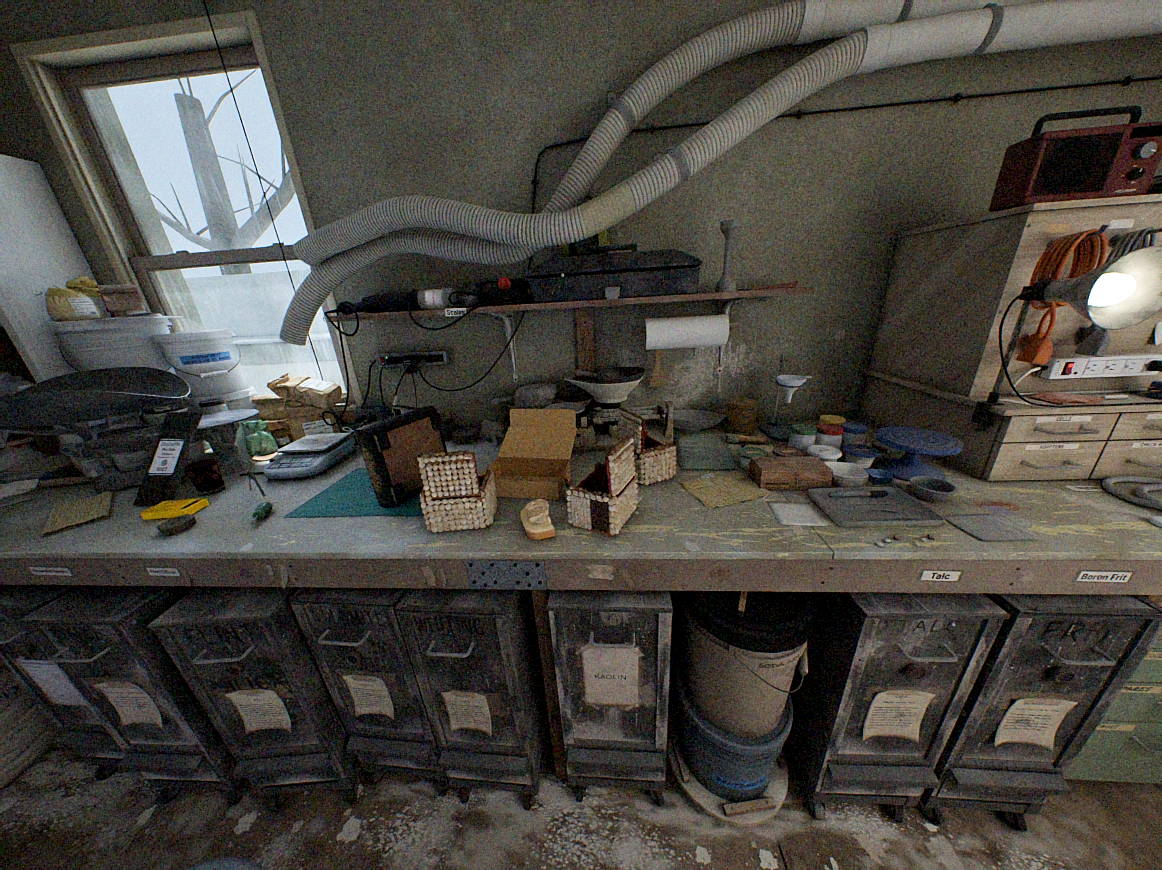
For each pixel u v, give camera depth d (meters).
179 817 1.140
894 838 1.007
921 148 1.148
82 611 0.922
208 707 0.976
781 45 1.050
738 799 1.036
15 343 1.297
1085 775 1.039
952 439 0.980
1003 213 0.898
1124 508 0.828
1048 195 0.855
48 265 1.362
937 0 0.956
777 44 1.035
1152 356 0.907
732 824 1.013
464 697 0.963
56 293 1.264
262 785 1.097
